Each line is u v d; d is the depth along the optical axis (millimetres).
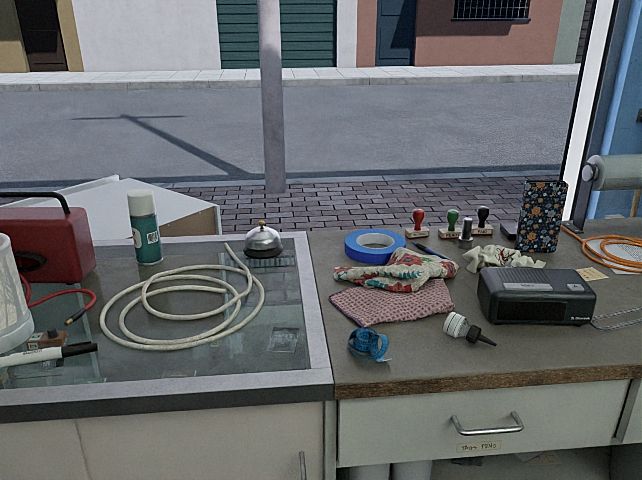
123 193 2157
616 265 1083
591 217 2535
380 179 4618
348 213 3890
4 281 801
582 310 860
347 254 1129
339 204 4061
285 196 4227
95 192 2169
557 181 1077
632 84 2266
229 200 4149
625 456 1140
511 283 873
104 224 1858
